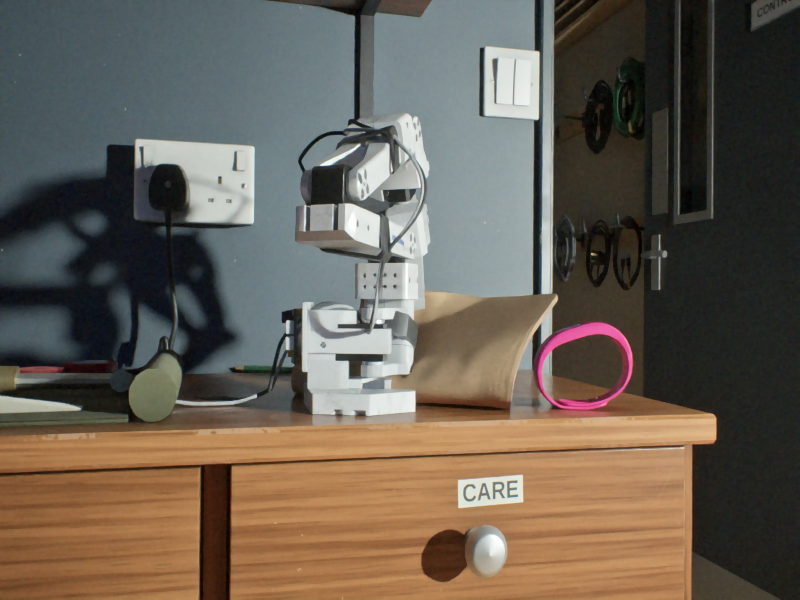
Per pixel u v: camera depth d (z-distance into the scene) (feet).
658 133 7.834
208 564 1.769
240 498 1.730
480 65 3.332
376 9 3.105
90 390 2.293
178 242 3.010
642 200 8.876
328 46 3.164
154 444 1.665
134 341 2.968
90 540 1.650
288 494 1.757
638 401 2.268
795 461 5.930
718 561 6.836
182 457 1.679
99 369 2.551
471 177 3.320
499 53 3.323
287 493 1.757
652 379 7.910
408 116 2.095
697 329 7.167
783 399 6.062
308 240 1.791
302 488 1.765
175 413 1.928
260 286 3.090
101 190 2.939
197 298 3.028
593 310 10.047
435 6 3.281
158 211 2.862
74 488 1.642
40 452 1.607
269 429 1.733
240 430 1.717
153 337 2.985
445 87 3.291
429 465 1.843
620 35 9.414
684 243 7.382
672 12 7.615
